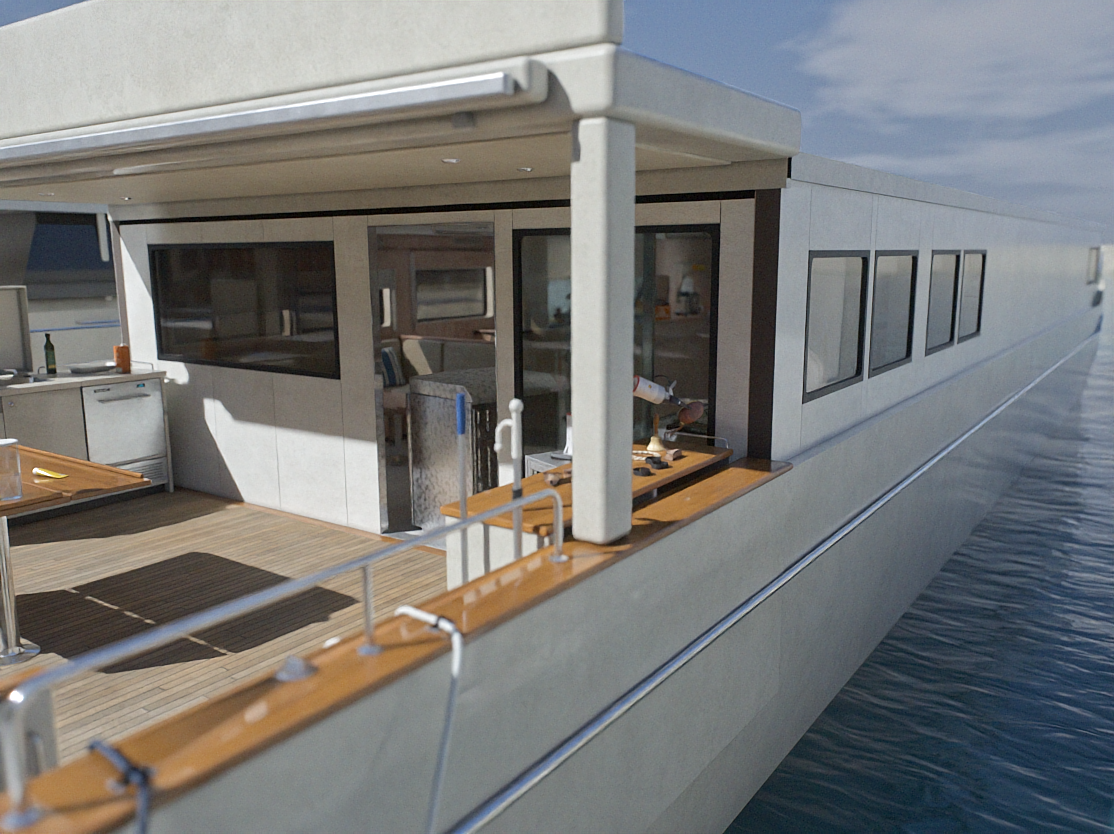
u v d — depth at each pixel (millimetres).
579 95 2613
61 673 1514
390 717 2051
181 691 3613
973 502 8261
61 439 5971
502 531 2968
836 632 5029
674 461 3744
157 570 5006
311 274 8264
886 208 5103
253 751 1713
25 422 5777
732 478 3699
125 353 6400
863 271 4930
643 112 2702
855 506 4921
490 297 10458
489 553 3016
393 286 9085
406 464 7458
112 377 6192
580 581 2615
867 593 5437
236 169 4001
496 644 2353
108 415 6213
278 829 1816
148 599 4584
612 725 2910
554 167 3988
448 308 13064
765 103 3415
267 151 3467
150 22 3813
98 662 1563
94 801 1540
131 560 5175
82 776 1614
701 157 3678
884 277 11604
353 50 3168
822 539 4510
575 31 2646
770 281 3920
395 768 2083
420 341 8924
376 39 3098
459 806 2293
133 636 4140
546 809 2633
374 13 3086
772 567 3960
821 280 4731
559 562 2705
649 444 4081
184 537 5589
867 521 5153
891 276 5911
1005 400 8660
